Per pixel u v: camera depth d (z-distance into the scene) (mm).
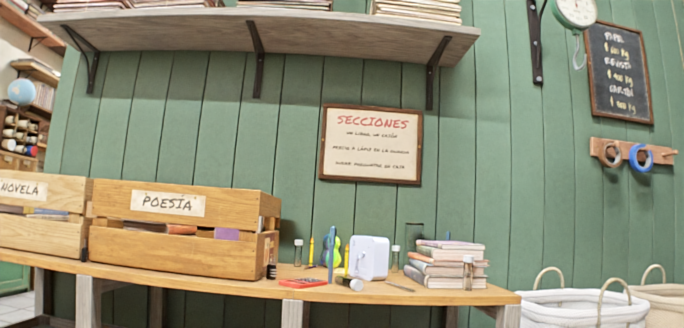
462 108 1300
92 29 1068
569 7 1060
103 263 794
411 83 1299
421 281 901
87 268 731
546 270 1150
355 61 1296
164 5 1060
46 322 1046
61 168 1190
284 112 1261
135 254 791
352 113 1262
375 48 1208
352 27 1077
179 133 1232
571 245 1269
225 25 1083
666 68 1391
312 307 1194
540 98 1325
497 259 1247
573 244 1270
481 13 1351
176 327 1157
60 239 784
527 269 1249
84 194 806
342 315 1197
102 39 1145
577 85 1344
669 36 1414
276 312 1185
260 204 834
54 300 1134
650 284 1272
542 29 1362
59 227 787
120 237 794
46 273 1110
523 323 964
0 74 2554
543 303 1151
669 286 1170
